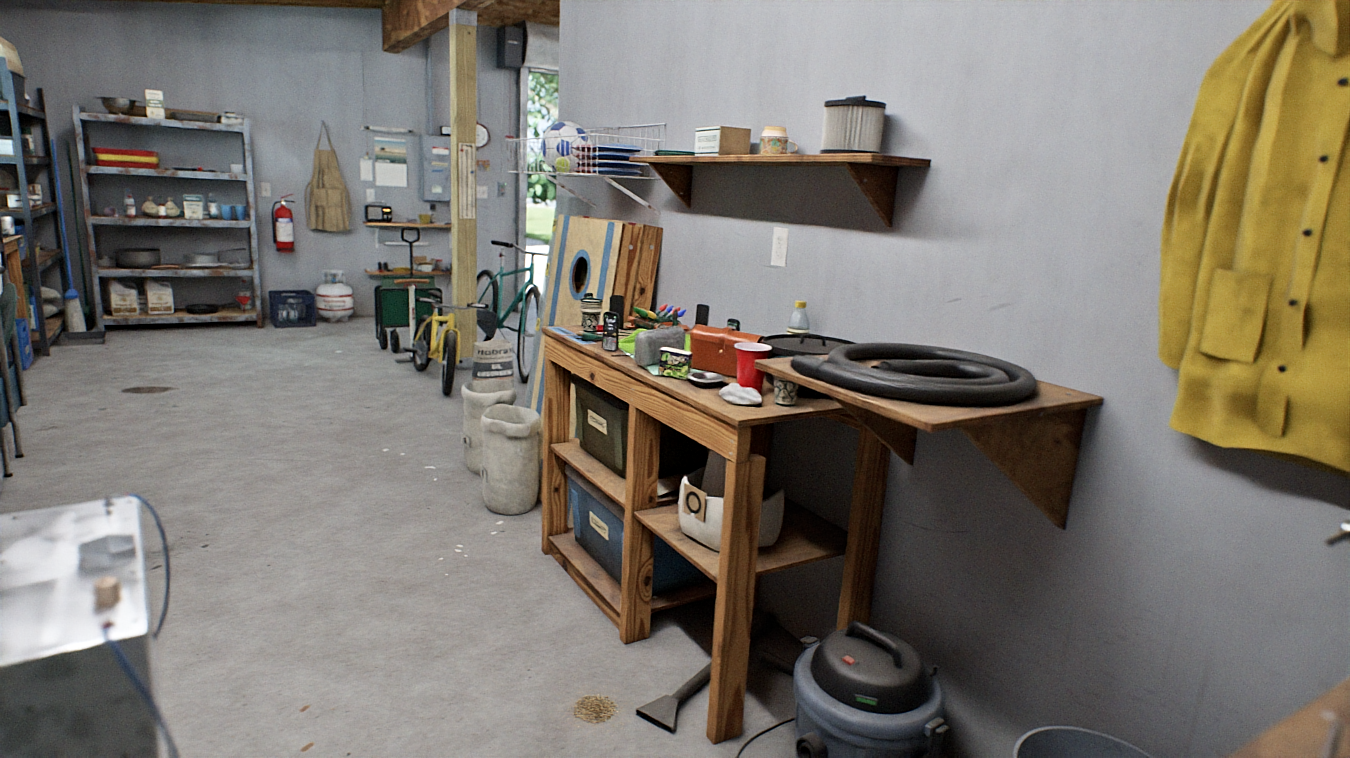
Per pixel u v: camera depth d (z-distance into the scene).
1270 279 1.219
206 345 5.932
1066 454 1.586
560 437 2.829
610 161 2.832
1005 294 1.731
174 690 2.045
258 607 2.454
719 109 2.616
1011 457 1.490
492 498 3.228
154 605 2.430
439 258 7.768
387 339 6.061
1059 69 1.588
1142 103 1.455
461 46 5.152
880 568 2.122
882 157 1.793
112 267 6.191
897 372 1.569
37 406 4.269
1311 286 1.168
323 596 2.540
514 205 8.039
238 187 6.747
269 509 3.160
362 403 4.684
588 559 2.736
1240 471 1.358
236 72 6.553
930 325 1.916
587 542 2.758
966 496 1.860
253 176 6.787
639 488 2.266
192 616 2.383
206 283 6.785
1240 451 1.356
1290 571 1.305
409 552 2.871
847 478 2.208
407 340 6.536
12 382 3.397
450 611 2.497
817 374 1.541
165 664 2.148
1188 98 1.388
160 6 6.196
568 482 3.156
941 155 1.853
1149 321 1.471
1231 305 1.275
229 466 3.585
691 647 2.378
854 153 1.900
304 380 5.116
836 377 1.500
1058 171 1.605
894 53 1.954
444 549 2.910
